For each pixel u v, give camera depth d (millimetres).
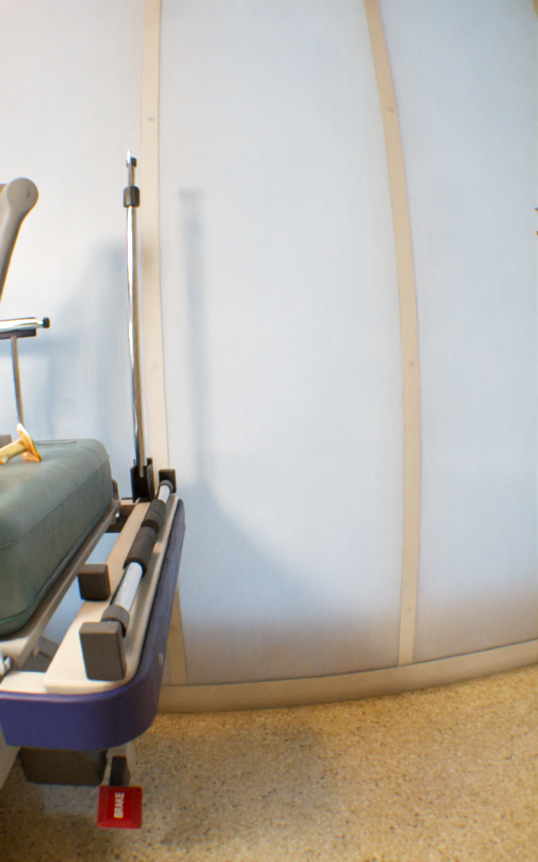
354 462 1332
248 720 1322
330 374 1310
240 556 1337
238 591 1345
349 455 1330
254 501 1327
